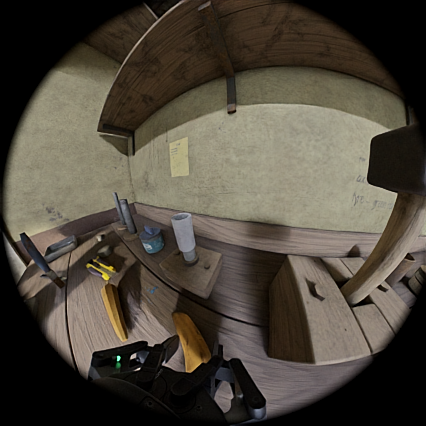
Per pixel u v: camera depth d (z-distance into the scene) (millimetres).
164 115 253
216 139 224
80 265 100
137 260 189
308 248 191
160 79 123
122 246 226
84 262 114
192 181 295
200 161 262
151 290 125
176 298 122
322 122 111
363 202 108
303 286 60
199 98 193
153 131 296
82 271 91
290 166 179
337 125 95
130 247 231
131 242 255
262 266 194
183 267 150
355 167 103
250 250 253
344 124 84
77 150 159
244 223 250
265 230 228
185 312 101
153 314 85
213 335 71
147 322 70
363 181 98
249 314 98
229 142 215
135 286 123
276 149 179
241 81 139
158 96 184
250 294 133
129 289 112
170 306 106
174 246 267
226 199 269
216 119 204
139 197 492
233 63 101
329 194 154
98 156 266
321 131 120
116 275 129
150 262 193
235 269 193
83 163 203
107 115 162
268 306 105
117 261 166
